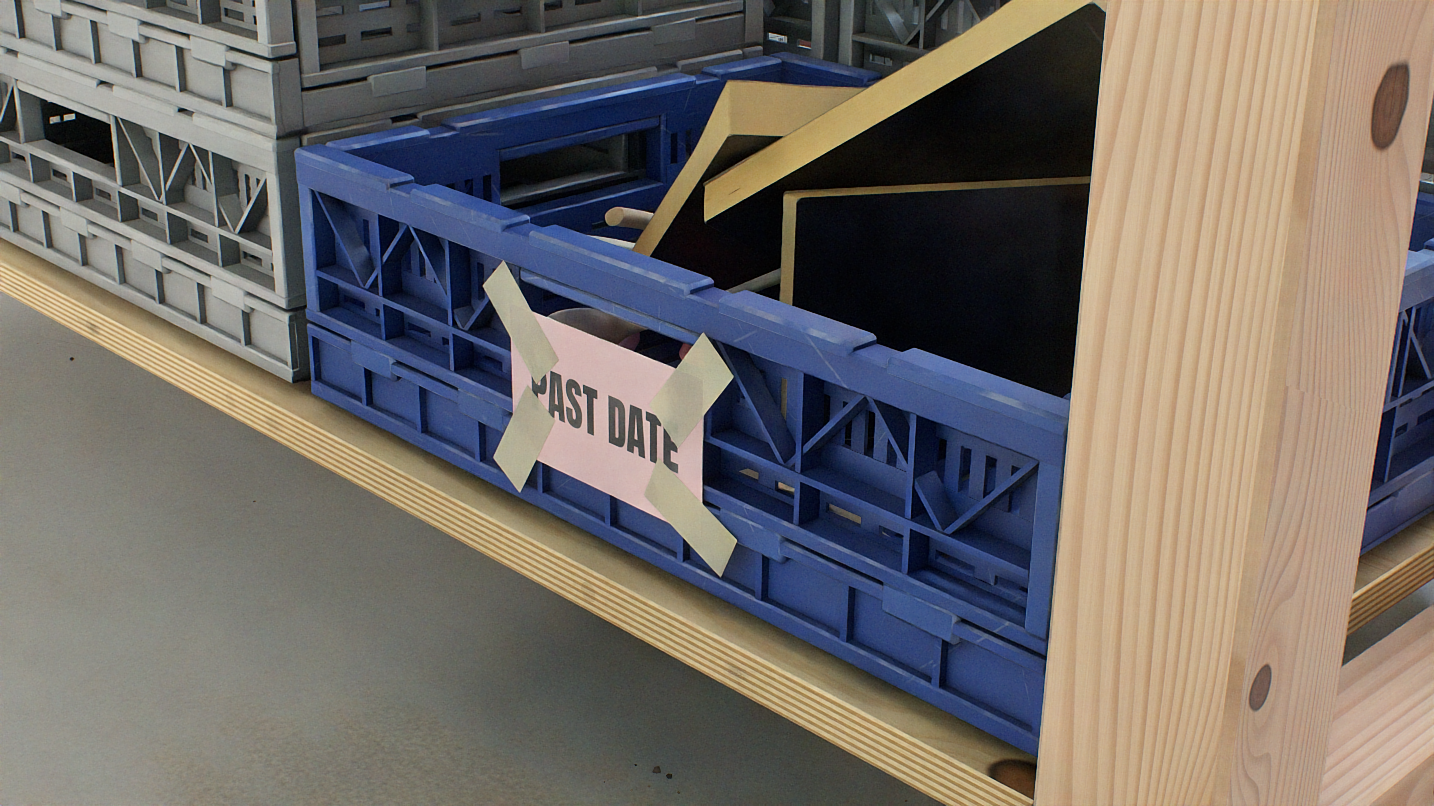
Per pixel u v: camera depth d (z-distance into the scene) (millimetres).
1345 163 455
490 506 754
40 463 1172
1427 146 804
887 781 861
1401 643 697
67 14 919
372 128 841
